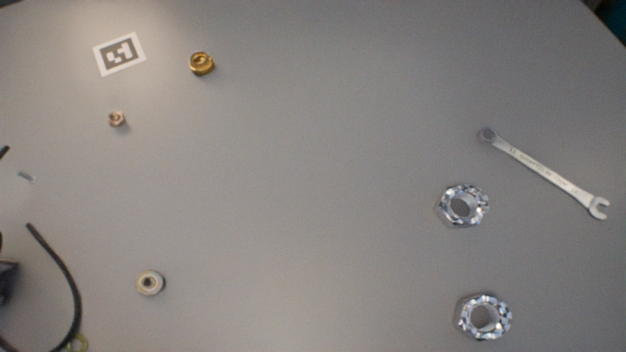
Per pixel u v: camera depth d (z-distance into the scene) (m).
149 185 0.434
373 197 0.429
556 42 0.506
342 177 0.437
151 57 0.496
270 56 0.494
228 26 0.512
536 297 0.390
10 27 0.522
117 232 0.416
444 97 0.472
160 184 0.435
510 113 0.465
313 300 0.392
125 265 0.403
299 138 0.453
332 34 0.506
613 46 0.506
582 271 0.398
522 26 0.515
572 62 0.494
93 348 0.373
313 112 0.465
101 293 0.393
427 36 0.505
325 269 0.403
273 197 0.429
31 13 0.531
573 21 0.521
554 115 0.465
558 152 0.447
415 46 0.499
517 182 0.434
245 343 0.377
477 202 0.404
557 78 0.484
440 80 0.481
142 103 0.471
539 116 0.464
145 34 0.510
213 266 0.404
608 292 0.389
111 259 0.405
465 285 0.395
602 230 0.414
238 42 0.502
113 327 0.381
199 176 0.438
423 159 0.444
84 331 0.379
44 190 0.433
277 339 0.378
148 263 0.404
